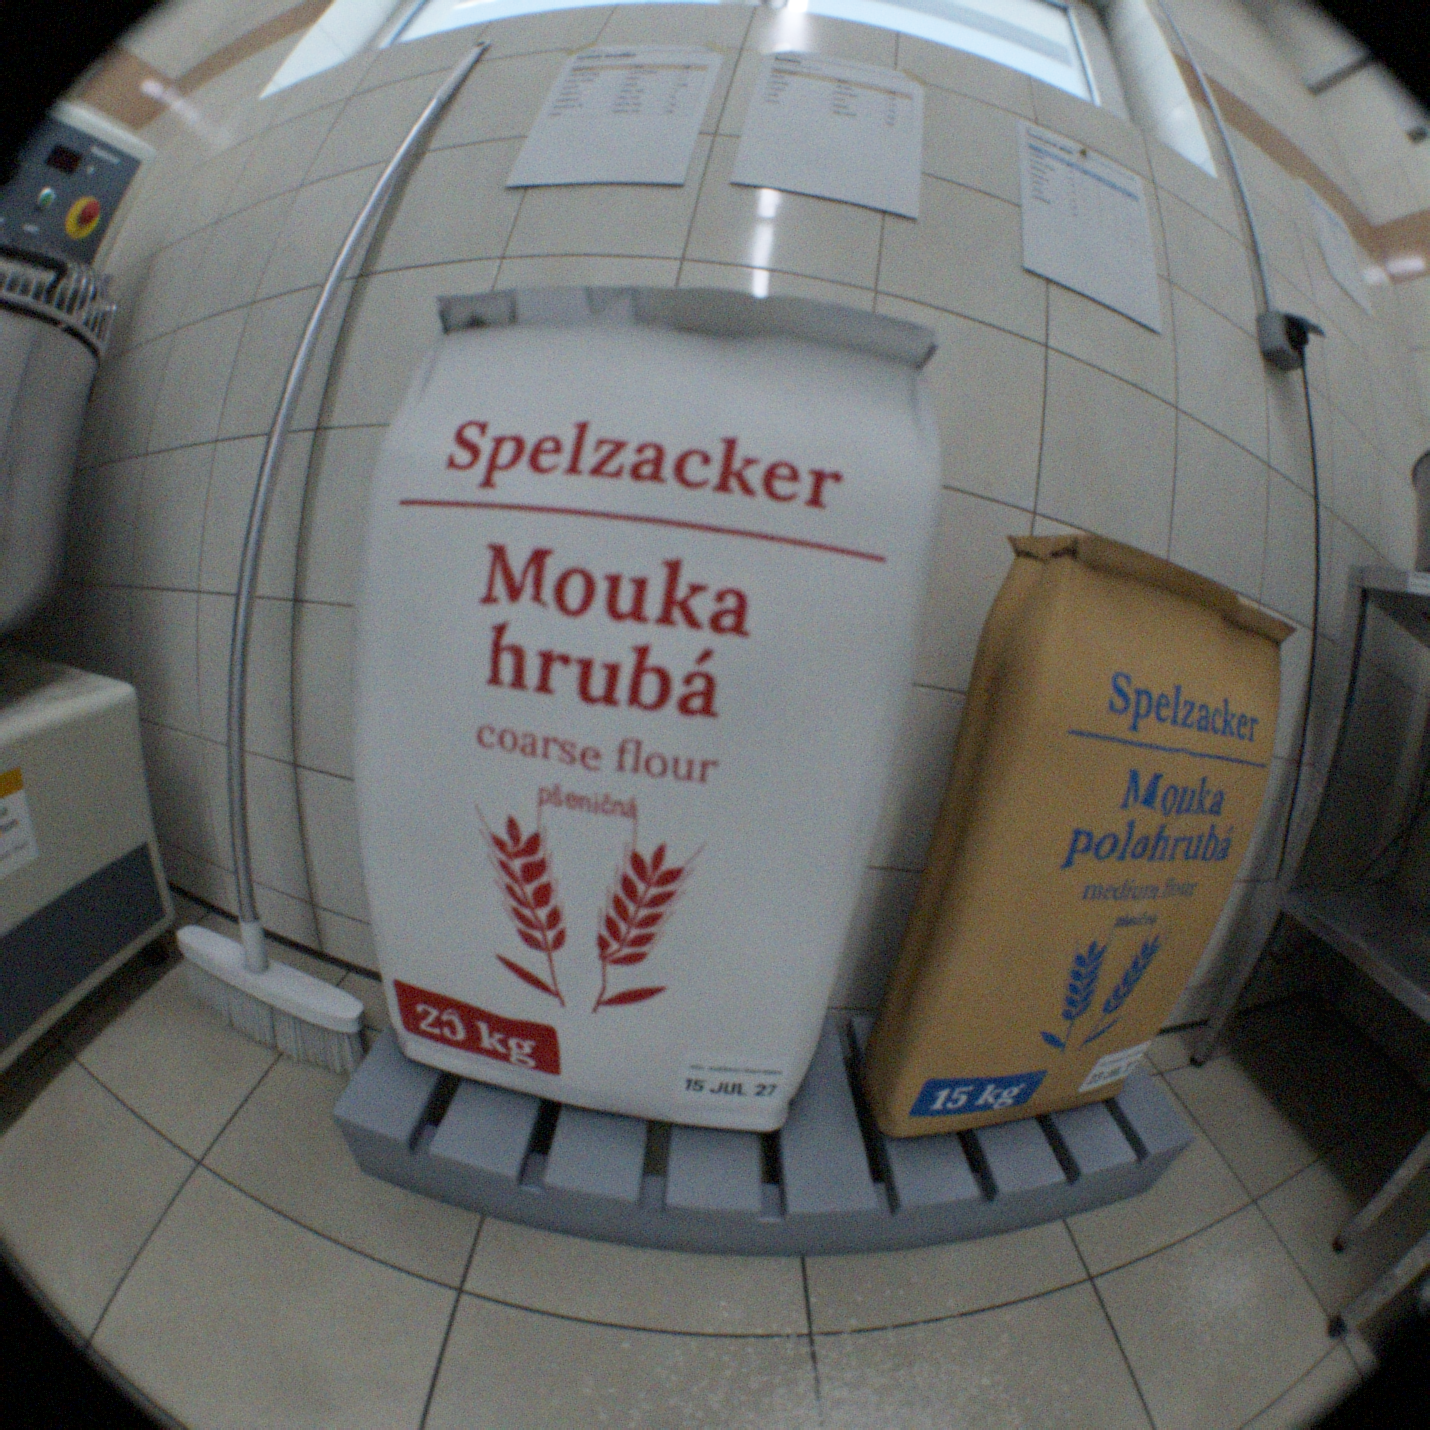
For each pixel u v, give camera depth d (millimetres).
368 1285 249
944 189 461
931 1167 411
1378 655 591
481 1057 426
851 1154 428
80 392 273
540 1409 187
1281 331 433
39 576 281
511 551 328
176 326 442
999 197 460
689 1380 244
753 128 438
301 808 606
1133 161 424
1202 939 418
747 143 444
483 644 339
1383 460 510
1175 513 548
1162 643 360
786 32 389
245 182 386
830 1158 423
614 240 477
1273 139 345
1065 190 449
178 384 467
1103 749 357
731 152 450
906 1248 394
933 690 590
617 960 391
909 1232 385
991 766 390
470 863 373
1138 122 531
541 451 323
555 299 310
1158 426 524
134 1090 286
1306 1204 278
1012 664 379
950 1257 381
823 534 334
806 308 307
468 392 321
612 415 320
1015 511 550
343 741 588
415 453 322
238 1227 230
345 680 573
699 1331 298
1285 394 501
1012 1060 420
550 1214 368
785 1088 430
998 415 527
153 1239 148
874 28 381
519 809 364
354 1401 124
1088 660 350
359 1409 118
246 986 455
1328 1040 588
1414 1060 383
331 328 478
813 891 384
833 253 485
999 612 412
